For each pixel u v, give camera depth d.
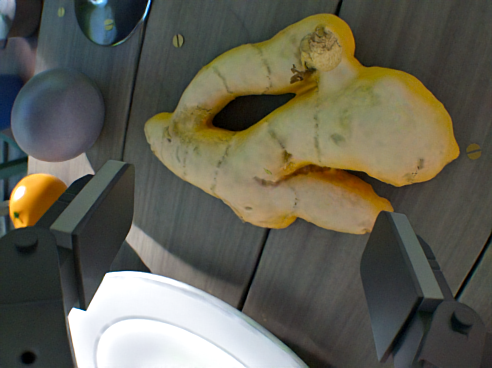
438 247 0.177
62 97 0.203
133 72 0.233
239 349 0.225
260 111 0.202
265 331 0.211
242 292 0.240
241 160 0.176
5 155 1.694
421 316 0.073
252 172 0.176
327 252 0.206
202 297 0.222
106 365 0.308
